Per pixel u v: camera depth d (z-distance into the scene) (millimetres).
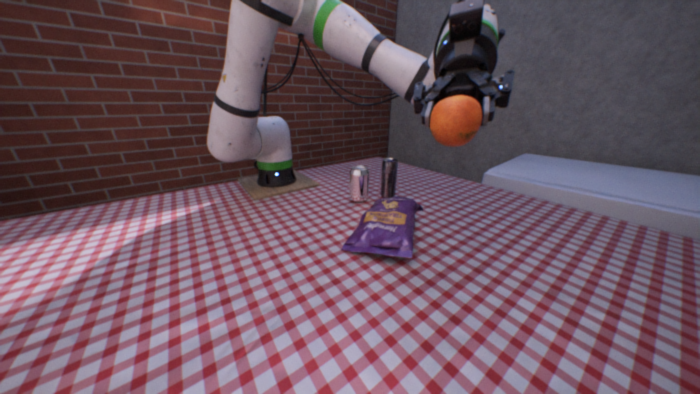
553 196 913
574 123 1396
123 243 539
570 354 301
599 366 287
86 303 377
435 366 287
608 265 467
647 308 369
